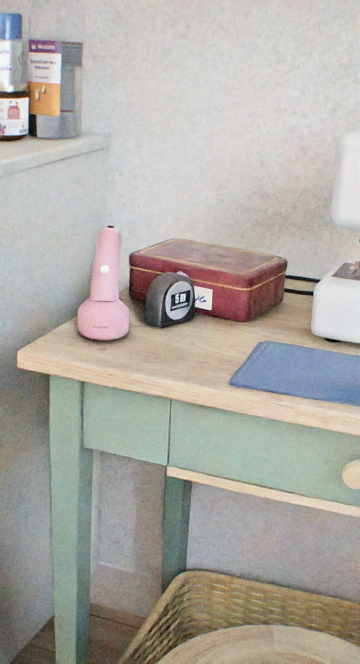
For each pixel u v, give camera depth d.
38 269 1.506
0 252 1.390
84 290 1.672
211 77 1.579
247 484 1.201
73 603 1.348
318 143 1.547
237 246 1.649
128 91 1.639
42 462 1.625
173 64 1.596
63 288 1.597
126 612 1.950
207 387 1.139
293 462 1.169
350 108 1.511
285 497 1.187
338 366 1.210
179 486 1.720
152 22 1.588
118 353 1.230
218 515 1.816
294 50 1.516
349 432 1.088
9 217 1.397
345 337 1.288
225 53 1.559
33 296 1.505
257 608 1.831
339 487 1.156
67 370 1.201
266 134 1.574
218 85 1.579
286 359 1.223
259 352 1.239
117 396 1.233
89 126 1.684
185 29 1.571
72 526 1.308
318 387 1.137
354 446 1.134
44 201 1.487
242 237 1.641
